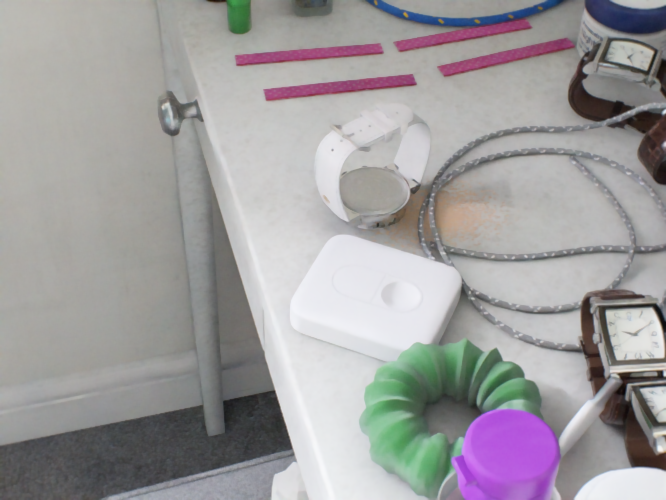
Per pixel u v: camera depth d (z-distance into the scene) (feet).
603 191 2.317
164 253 4.458
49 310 4.497
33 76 3.768
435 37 2.692
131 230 4.333
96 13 3.674
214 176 2.880
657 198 2.302
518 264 2.179
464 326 2.067
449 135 2.445
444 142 2.428
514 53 2.654
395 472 1.799
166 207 4.303
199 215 4.058
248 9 2.656
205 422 4.940
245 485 3.051
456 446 1.761
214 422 4.887
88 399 4.837
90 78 3.833
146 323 4.692
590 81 2.591
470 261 2.182
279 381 2.406
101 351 4.732
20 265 4.301
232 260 4.582
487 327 2.066
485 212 2.274
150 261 4.466
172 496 3.026
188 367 4.872
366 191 2.242
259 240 2.210
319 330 2.016
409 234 2.230
